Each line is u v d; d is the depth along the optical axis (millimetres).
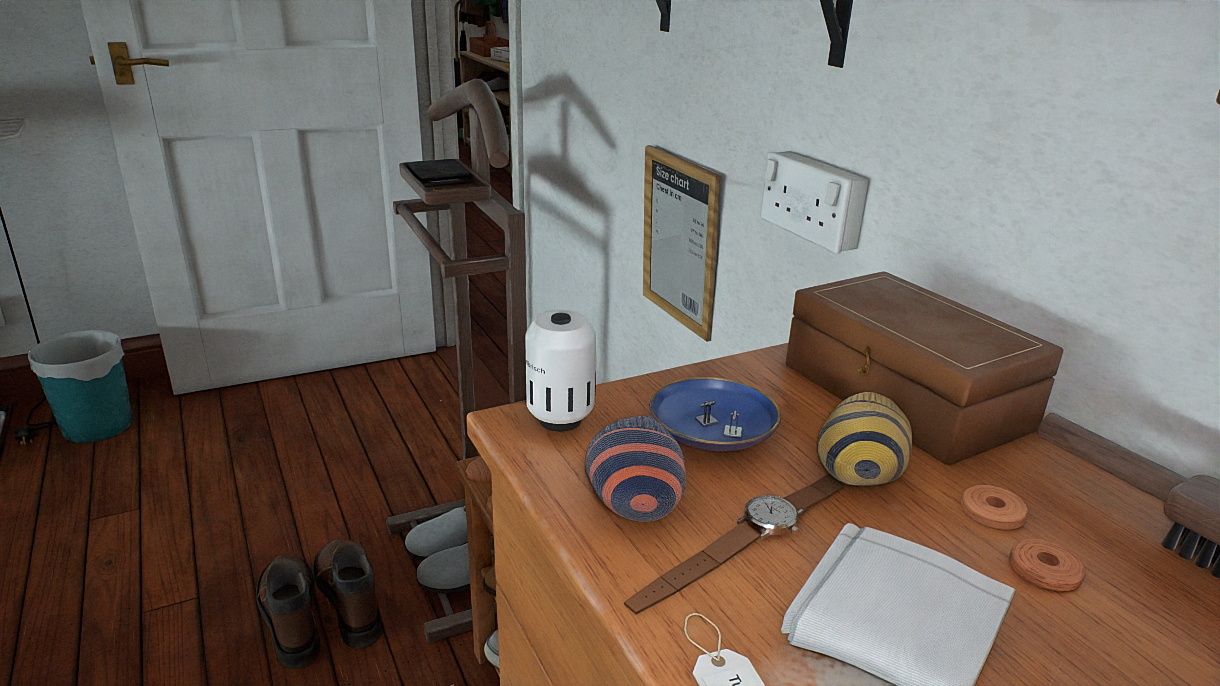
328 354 2742
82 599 1813
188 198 2380
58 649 1681
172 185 2339
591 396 689
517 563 719
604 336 1633
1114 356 708
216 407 2542
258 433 2417
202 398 2588
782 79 1024
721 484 637
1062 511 618
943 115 820
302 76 2359
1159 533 598
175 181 2346
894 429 609
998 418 677
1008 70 748
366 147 2530
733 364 818
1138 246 673
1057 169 723
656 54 1273
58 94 2278
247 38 2262
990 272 804
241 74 2292
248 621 1764
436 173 1517
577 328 658
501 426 703
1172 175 640
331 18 2341
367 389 2666
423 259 2743
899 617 480
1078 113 697
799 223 992
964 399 641
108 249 2491
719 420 712
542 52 1651
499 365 2841
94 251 2476
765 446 687
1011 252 779
